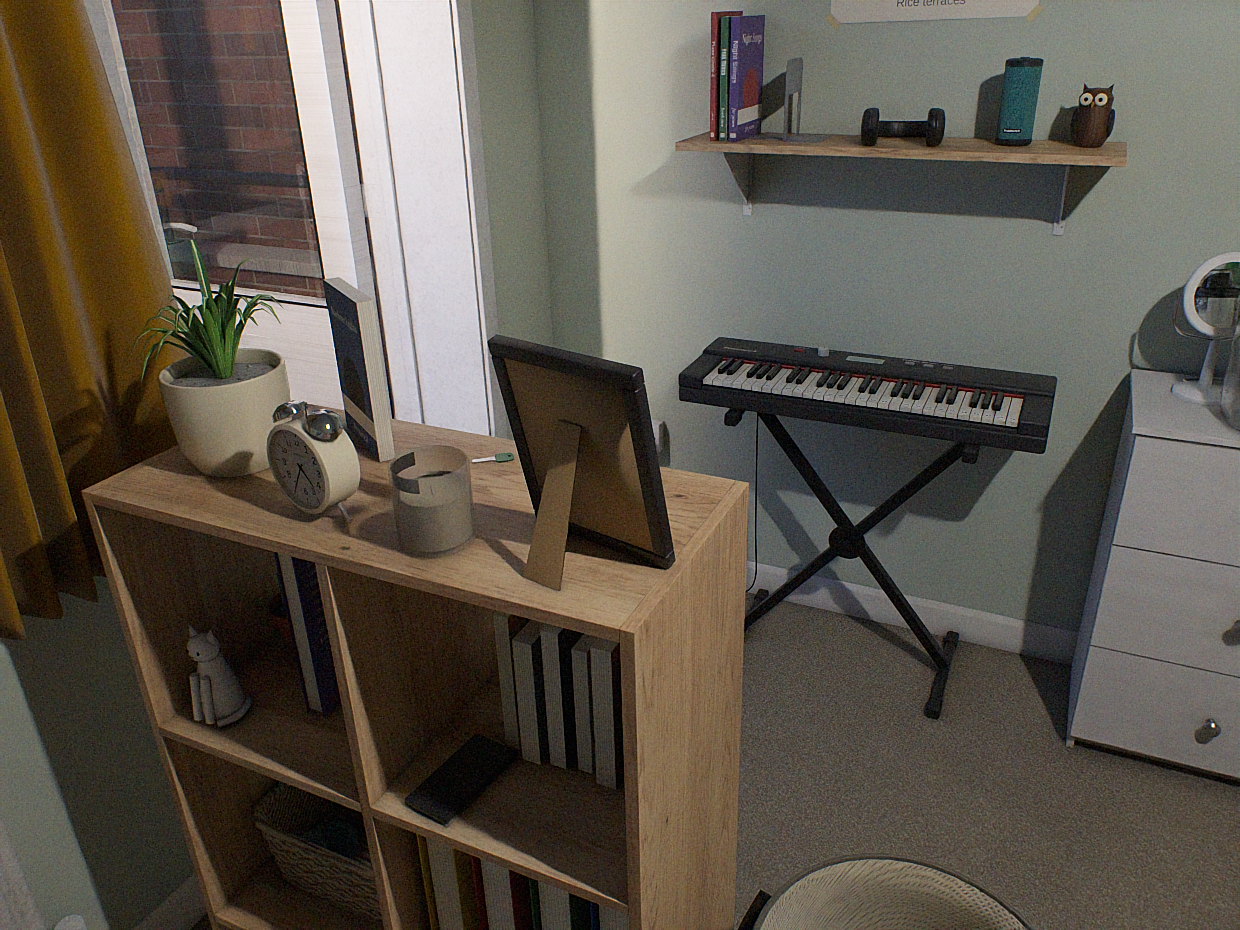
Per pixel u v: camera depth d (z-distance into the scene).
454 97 2.142
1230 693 1.934
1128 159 1.945
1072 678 2.313
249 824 1.427
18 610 1.227
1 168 1.113
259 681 1.320
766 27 2.142
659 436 2.658
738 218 2.345
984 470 2.332
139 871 1.668
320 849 1.330
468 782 1.120
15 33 1.110
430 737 1.200
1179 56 1.842
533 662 1.098
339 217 2.333
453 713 1.242
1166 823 1.953
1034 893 1.808
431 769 1.158
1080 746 2.159
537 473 0.958
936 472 2.157
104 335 1.285
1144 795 2.022
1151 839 1.917
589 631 0.847
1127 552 1.911
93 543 1.355
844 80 2.116
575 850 1.041
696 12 2.194
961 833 1.942
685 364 2.569
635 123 2.362
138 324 1.274
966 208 2.113
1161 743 2.041
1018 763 2.116
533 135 2.452
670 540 0.903
